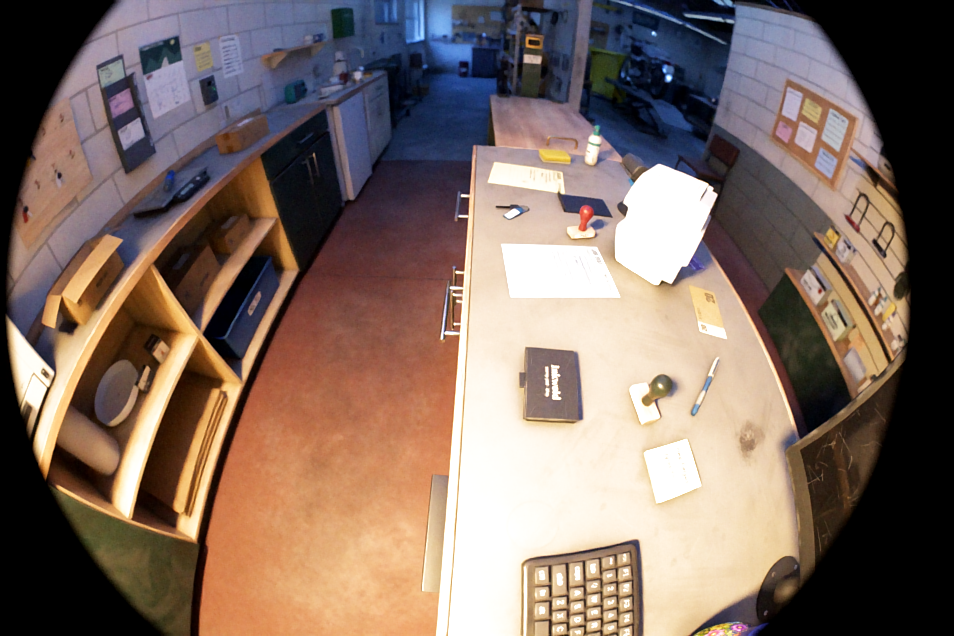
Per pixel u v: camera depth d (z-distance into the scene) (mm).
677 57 6453
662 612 193
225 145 1221
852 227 915
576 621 199
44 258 445
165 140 1044
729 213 2417
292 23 1801
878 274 694
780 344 1458
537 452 369
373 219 2366
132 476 557
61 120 360
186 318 918
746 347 464
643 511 299
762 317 1677
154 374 837
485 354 473
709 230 2460
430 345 1591
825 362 1007
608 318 521
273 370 1451
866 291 777
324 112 1818
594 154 946
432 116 4371
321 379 1435
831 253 1005
